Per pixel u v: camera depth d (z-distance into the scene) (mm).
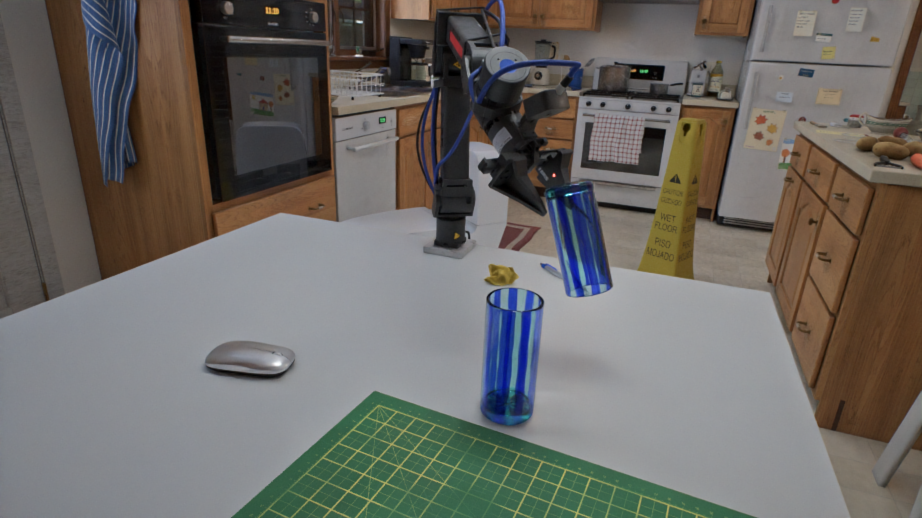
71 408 633
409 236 1256
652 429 645
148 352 751
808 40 3652
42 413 622
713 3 4163
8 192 1931
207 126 1962
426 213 2696
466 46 844
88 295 903
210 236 2020
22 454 561
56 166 2065
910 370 1796
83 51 1945
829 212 2076
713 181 4259
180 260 1061
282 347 740
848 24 3526
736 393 723
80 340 772
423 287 994
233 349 719
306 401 665
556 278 1062
